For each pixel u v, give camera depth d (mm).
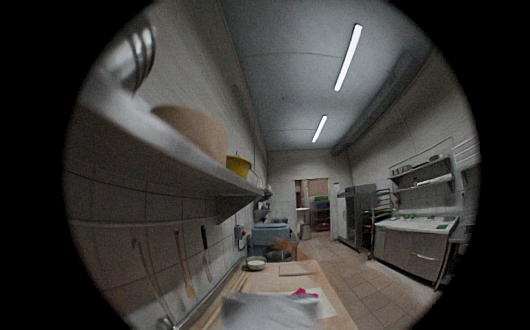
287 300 75
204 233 493
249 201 761
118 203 163
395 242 1150
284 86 1706
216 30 517
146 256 209
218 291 510
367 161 2917
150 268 201
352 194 2671
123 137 63
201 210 608
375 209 2131
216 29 510
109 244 93
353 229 2780
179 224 421
